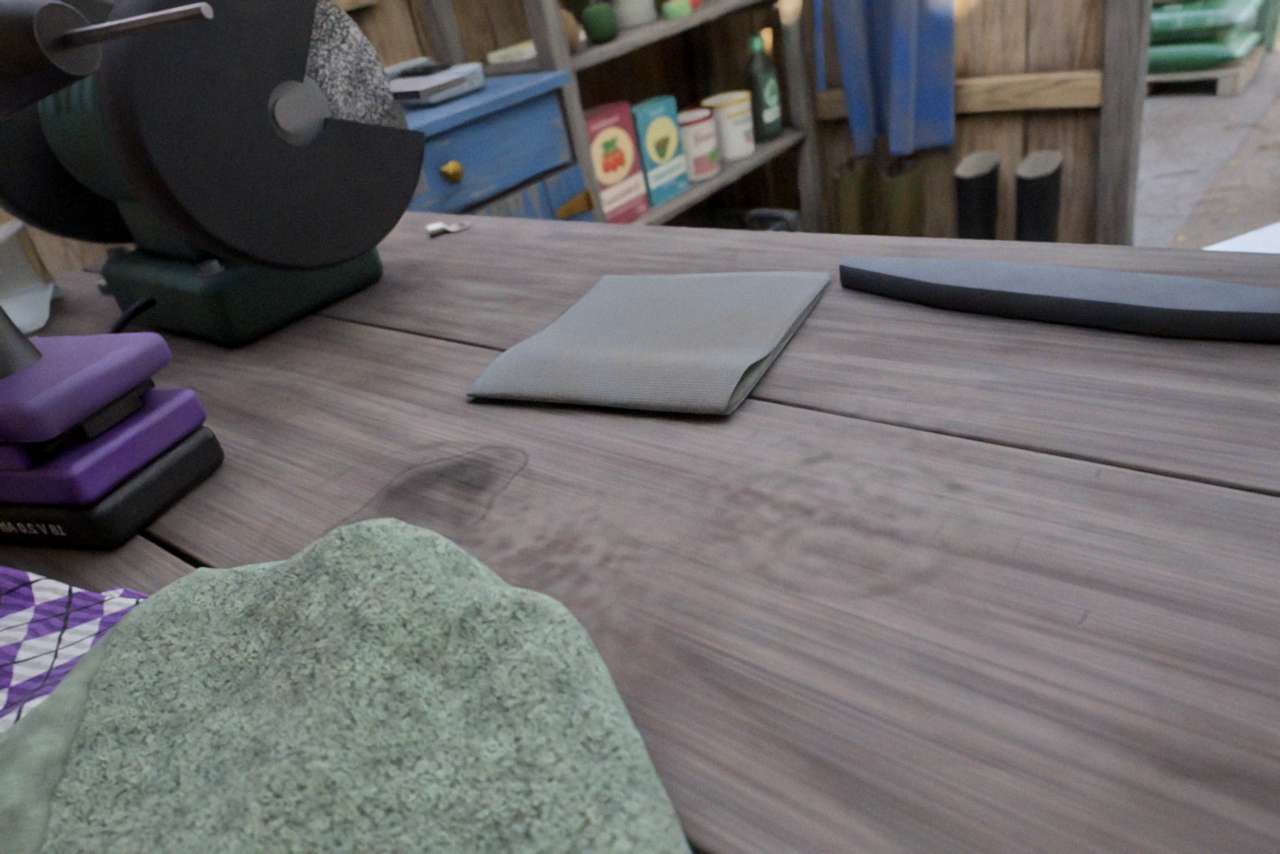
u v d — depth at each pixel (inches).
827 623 10.87
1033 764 8.76
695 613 11.46
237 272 23.15
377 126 22.20
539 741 8.71
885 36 85.95
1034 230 81.54
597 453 15.43
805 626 10.89
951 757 8.99
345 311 24.74
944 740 9.17
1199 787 8.26
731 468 14.21
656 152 79.75
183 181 19.03
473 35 79.20
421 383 19.51
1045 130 85.34
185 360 23.66
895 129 84.64
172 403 16.64
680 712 10.12
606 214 75.79
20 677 12.38
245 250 20.27
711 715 10.00
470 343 21.08
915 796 8.70
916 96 84.96
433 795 8.69
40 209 26.35
